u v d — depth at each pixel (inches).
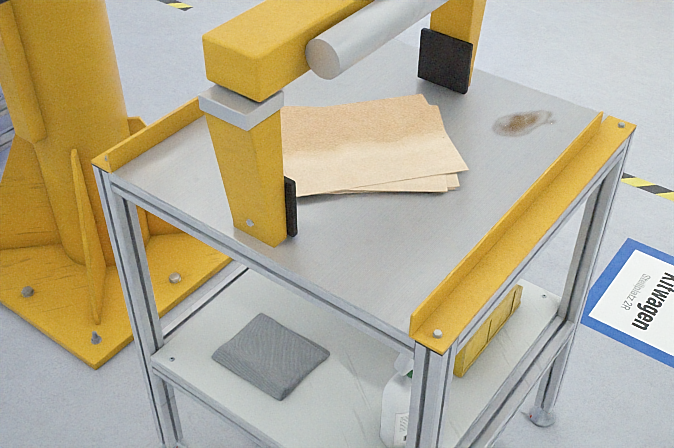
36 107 74.74
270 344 62.41
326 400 58.74
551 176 49.04
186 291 85.48
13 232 88.81
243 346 62.24
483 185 49.32
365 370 60.81
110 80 76.48
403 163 50.32
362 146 51.64
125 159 50.69
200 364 61.18
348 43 38.80
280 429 56.87
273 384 58.94
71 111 75.17
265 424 57.18
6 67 71.37
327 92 57.18
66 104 74.60
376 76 58.83
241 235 45.84
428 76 57.72
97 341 79.90
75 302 84.07
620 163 54.83
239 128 39.27
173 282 86.16
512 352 62.16
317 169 49.79
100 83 75.34
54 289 85.46
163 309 83.50
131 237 55.36
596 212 58.62
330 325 64.16
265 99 39.15
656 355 80.27
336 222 46.71
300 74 39.94
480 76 58.88
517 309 65.52
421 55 57.11
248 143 39.66
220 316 64.84
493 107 55.81
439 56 56.20
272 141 40.66
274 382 59.09
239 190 43.34
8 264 88.28
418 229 46.27
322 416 57.70
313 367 60.70
